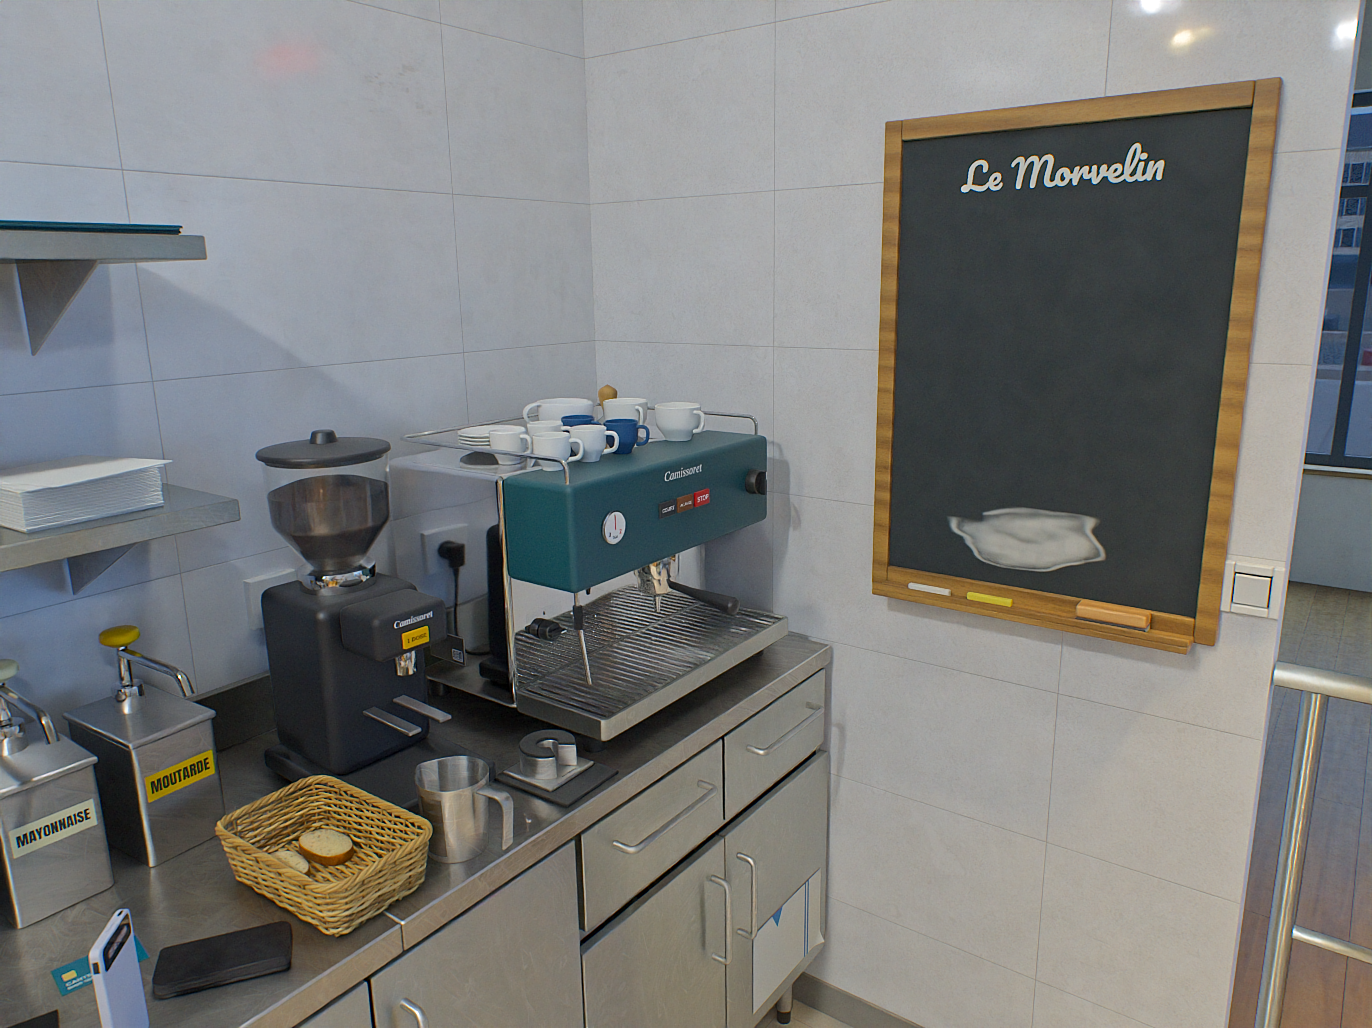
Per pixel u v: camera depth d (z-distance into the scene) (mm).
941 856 1943
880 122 1720
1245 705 1555
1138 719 1659
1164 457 1540
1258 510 1489
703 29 1893
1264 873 2681
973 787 1871
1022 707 1779
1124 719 1673
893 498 1835
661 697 1594
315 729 1396
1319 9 1326
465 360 1917
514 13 1908
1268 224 1409
